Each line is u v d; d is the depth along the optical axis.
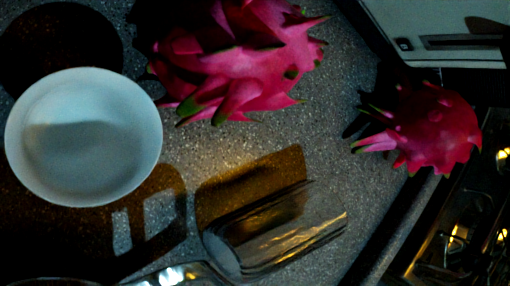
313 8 0.342
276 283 0.371
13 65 0.210
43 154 0.213
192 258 0.309
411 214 0.445
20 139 0.171
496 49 0.273
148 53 0.262
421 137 0.357
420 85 0.457
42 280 0.197
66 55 0.229
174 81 0.220
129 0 0.246
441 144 0.351
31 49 0.215
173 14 0.213
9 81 0.210
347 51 0.376
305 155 0.364
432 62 0.341
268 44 0.171
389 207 0.463
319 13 0.347
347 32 0.373
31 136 0.207
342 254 0.424
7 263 0.215
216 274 0.247
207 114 0.230
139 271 0.283
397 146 0.395
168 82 0.228
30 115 0.197
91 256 0.259
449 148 0.352
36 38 0.215
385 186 0.450
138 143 0.209
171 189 0.289
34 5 0.209
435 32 0.301
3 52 0.204
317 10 0.345
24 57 0.213
